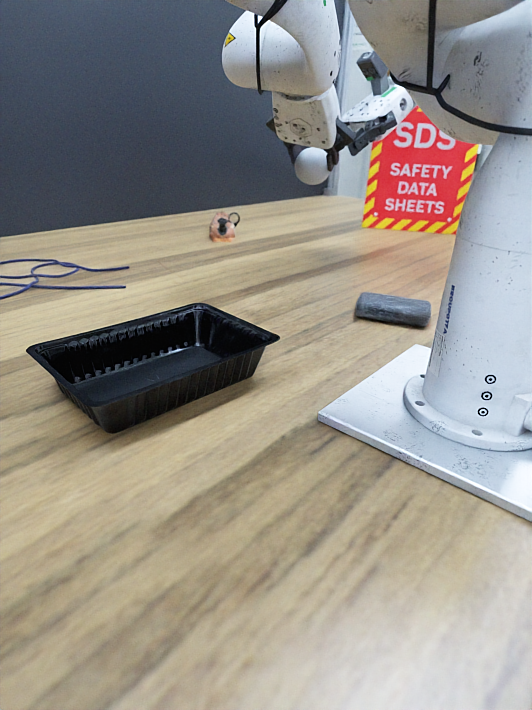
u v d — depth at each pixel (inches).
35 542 11.25
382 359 21.18
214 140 52.68
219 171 54.72
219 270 32.84
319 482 13.63
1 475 13.28
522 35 11.30
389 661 9.08
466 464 14.01
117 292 27.75
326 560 11.17
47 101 38.18
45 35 36.51
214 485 13.33
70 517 12.01
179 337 20.90
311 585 10.54
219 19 48.08
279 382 18.86
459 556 11.44
